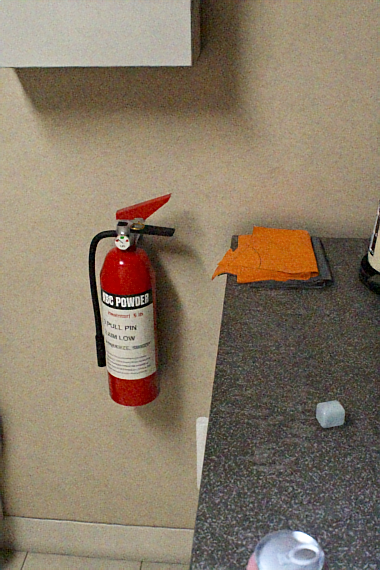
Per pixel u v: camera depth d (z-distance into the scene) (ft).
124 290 4.617
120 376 4.924
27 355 5.425
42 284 5.145
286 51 4.272
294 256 4.297
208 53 4.328
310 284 4.066
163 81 4.430
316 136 4.476
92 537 6.153
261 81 4.366
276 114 4.444
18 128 4.661
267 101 4.415
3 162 4.774
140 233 4.588
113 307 4.695
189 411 5.487
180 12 3.775
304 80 4.335
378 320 3.741
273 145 4.530
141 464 5.764
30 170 4.779
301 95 4.376
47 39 3.910
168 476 5.789
